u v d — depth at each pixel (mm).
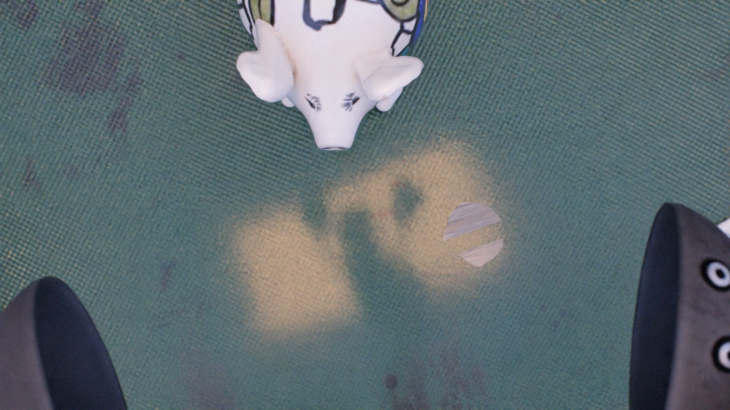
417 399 328
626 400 329
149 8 315
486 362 327
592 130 320
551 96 319
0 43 316
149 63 317
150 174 320
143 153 320
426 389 328
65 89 317
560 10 316
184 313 325
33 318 74
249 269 324
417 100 318
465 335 326
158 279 324
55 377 97
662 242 96
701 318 66
